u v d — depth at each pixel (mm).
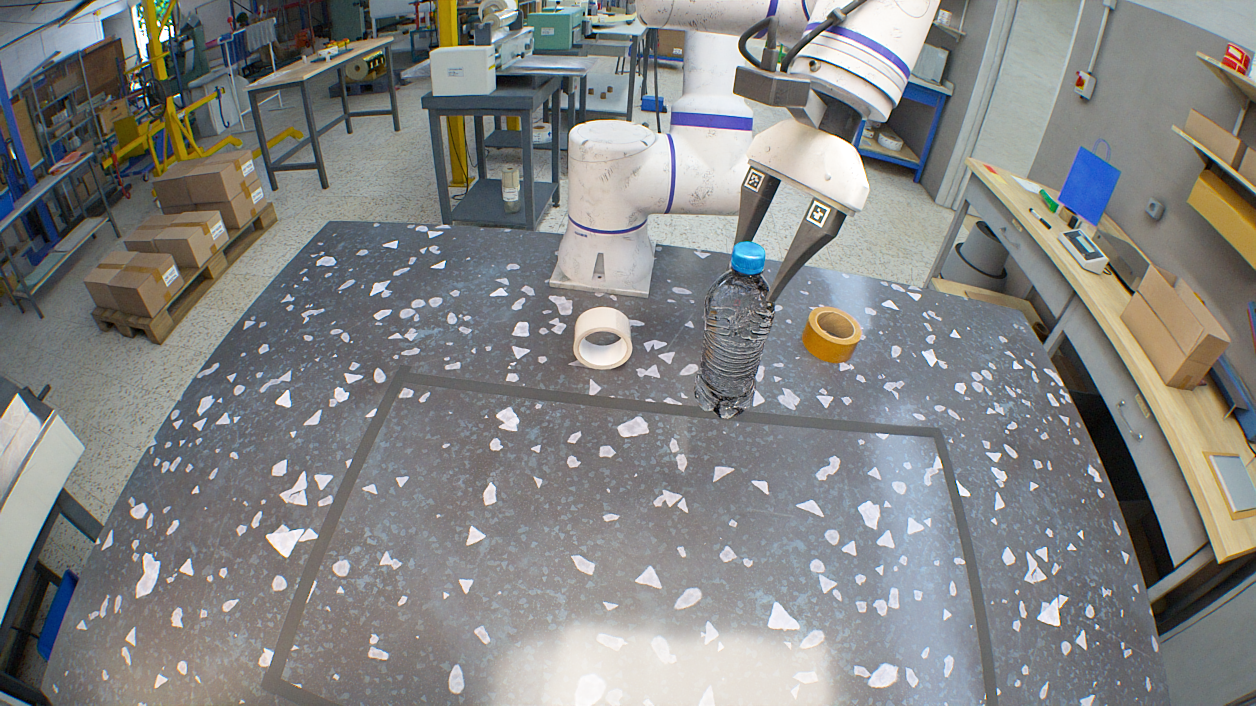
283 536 577
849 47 323
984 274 2401
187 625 444
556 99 2378
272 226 2636
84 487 1212
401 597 550
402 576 570
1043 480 726
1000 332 1035
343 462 679
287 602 512
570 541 633
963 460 758
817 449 764
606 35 3796
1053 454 770
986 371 928
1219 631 543
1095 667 458
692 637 550
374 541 598
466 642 522
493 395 798
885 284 1119
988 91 2775
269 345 835
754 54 7314
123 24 8830
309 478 650
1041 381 921
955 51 2998
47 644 558
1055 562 604
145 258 1805
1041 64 2462
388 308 932
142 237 1960
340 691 447
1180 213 1158
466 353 860
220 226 2173
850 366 905
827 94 361
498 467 704
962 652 518
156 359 1769
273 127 4139
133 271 1721
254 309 907
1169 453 772
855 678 508
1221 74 648
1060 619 531
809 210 402
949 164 3276
